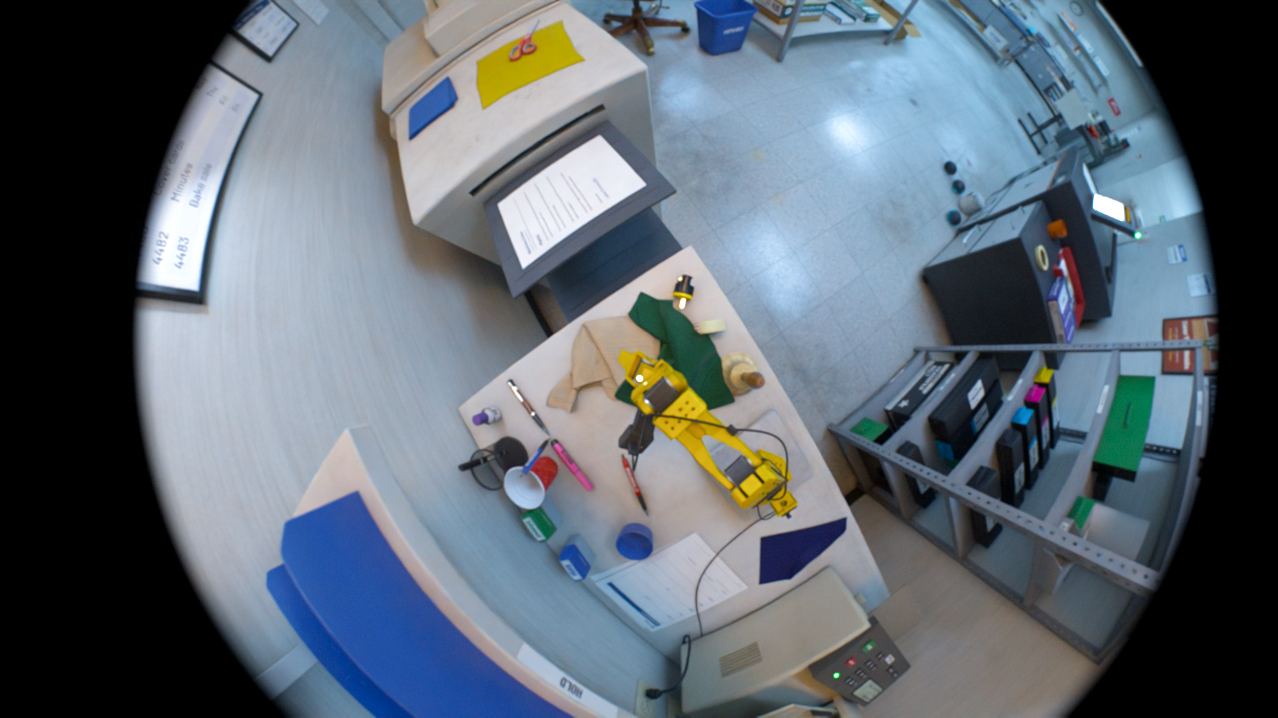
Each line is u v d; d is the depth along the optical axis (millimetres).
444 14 356
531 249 534
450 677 60
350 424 281
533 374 564
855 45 1543
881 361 1471
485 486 463
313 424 211
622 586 548
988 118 1537
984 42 1610
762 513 556
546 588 453
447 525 360
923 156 1510
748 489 311
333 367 286
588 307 783
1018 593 297
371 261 462
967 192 1505
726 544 554
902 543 896
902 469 838
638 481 558
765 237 1489
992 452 605
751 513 539
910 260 1487
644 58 1528
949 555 658
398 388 422
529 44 487
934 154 1512
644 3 1553
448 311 714
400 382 434
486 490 505
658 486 558
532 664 97
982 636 285
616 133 585
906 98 1527
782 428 544
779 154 1504
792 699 319
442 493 395
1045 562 203
